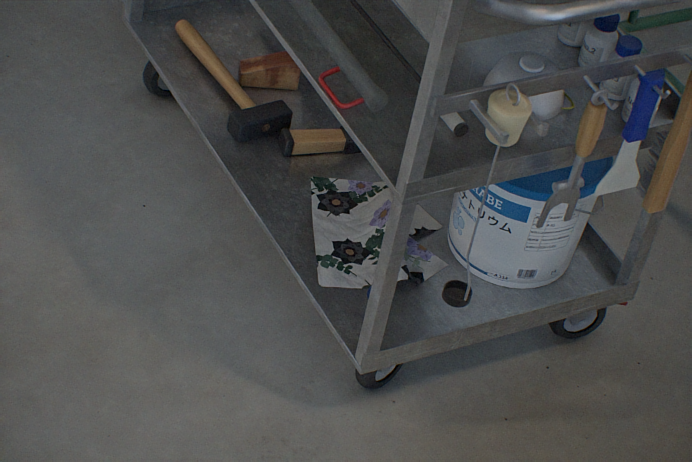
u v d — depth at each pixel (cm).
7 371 306.4
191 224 338.1
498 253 312.6
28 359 309.0
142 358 313.1
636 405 323.2
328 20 303.7
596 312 329.3
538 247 310.7
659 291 344.8
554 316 314.1
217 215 340.8
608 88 299.4
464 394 318.7
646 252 314.5
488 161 284.6
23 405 301.8
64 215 334.6
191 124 357.8
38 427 299.0
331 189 328.0
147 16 355.3
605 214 357.9
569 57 306.8
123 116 356.4
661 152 290.1
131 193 341.4
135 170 346.0
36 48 366.8
